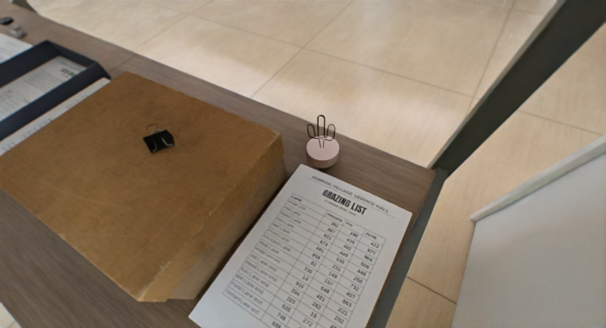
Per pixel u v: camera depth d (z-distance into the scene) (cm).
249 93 86.9
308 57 96.0
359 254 29.0
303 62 94.5
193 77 51.1
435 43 96.3
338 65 92.4
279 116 43.8
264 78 90.8
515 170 65.0
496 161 66.8
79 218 23.8
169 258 21.3
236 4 122.3
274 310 26.4
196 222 22.9
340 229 30.7
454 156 35.4
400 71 88.6
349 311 26.0
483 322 39.2
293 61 95.2
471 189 62.9
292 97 84.6
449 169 38.0
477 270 47.9
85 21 121.6
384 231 30.3
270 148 27.6
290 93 85.7
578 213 31.6
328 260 28.8
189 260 23.5
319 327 25.4
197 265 25.8
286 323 25.8
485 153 68.3
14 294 30.4
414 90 83.1
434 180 37.5
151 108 31.5
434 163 38.7
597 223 28.5
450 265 53.7
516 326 32.7
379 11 111.2
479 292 43.9
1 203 37.4
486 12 105.9
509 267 39.4
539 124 72.6
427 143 71.2
